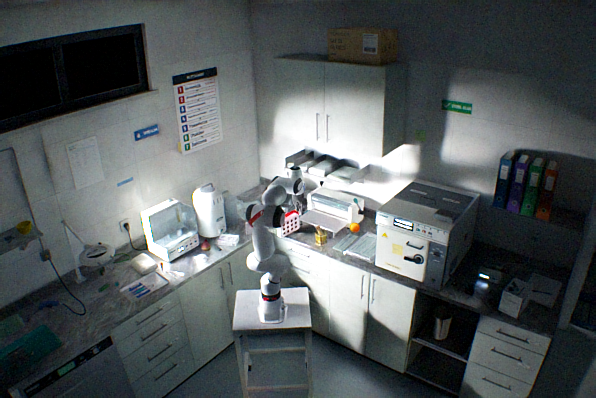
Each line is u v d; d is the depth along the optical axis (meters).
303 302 2.674
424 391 2.862
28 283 2.356
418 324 2.819
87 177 2.543
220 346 3.117
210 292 2.891
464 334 2.767
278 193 2.340
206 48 3.054
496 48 2.313
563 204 2.385
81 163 2.486
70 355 2.049
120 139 2.679
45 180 2.321
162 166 3.012
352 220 3.129
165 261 2.818
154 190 3.005
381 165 3.097
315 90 2.815
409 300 2.634
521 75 2.282
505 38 2.259
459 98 2.564
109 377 2.299
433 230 2.332
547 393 2.367
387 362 2.957
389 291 2.709
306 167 3.192
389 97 2.580
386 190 3.148
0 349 2.010
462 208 2.480
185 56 2.923
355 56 2.600
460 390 2.662
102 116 2.530
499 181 2.360
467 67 2.461
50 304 2.360
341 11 2.829
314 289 3.144
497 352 2.321
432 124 2.740
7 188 2.138
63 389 2.051
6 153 2.090
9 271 2.240
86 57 2.403
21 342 2.070
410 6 2.529
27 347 2.040
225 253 2.902
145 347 2.516
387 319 2.807
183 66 2.933
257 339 3.392
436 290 2.482
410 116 2.815
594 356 2.101
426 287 2.513
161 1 2.639
